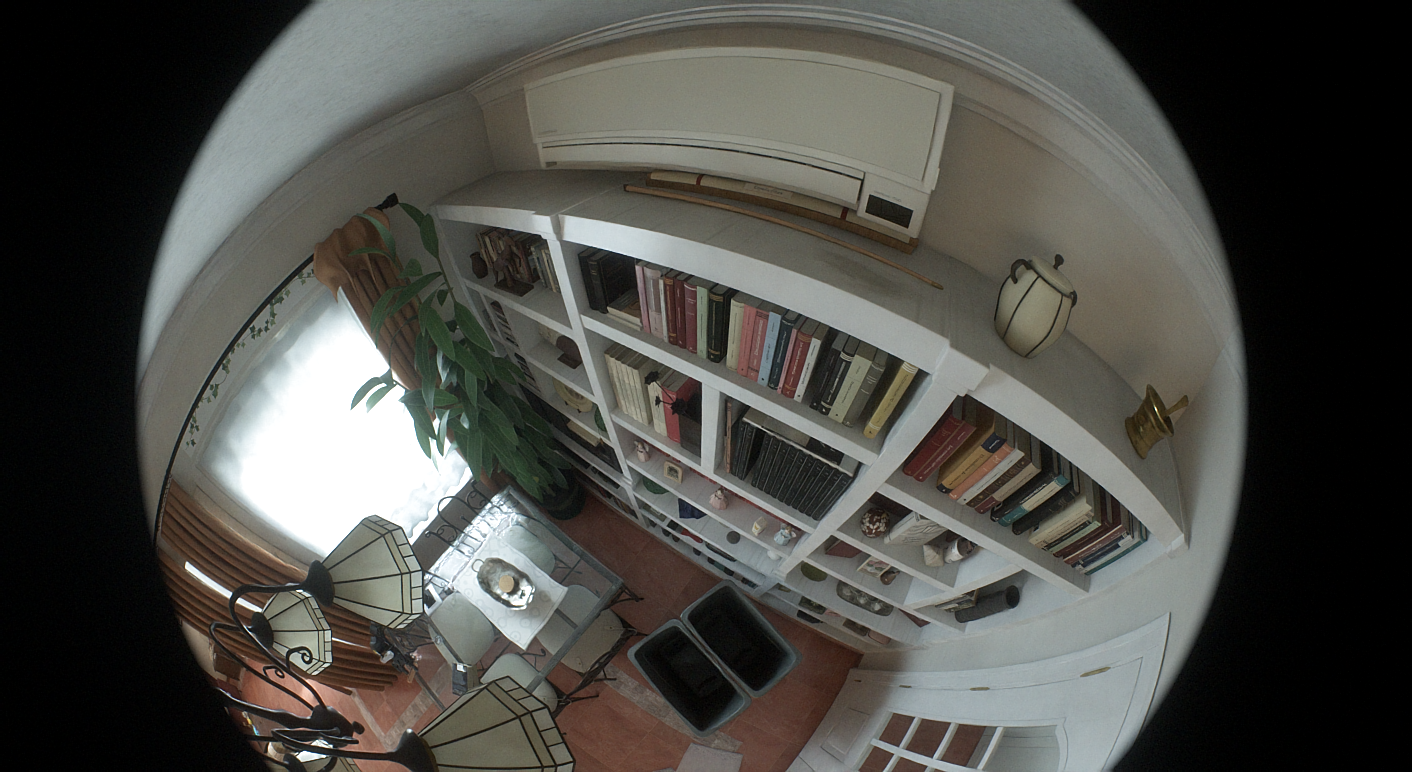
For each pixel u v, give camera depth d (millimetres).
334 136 343
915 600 942
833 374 607
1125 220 189
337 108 200
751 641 1792
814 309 503
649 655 1434
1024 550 513
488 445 1442
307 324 723
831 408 699
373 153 654
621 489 2094
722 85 426
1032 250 421
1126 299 276
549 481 1861
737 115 461
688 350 808
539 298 1124
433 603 1302
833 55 300
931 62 280
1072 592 422
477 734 202
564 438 1959
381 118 505
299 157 268
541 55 563
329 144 375
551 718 271
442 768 141
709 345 755
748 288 550
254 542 556
